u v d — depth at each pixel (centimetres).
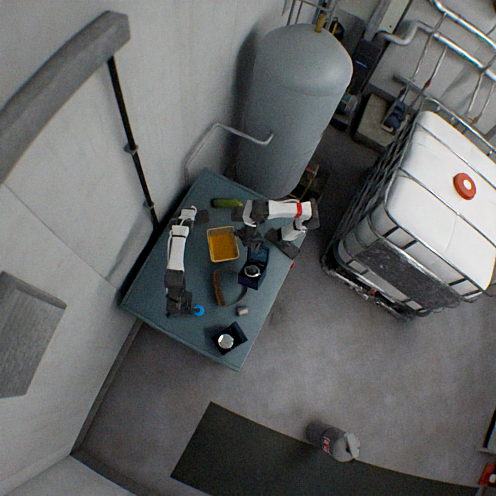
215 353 163.0
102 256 132.8
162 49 93.6
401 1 212.1
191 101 140.4
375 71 321.7
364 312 283.1
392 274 223.8
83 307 134.7
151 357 250.2
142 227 163.6
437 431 255.6
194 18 98.4
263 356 261.9
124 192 125.5
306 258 291.2
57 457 168.6
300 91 147.0
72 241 103.2
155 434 231.4
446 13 202.0
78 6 50.7
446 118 322.0
